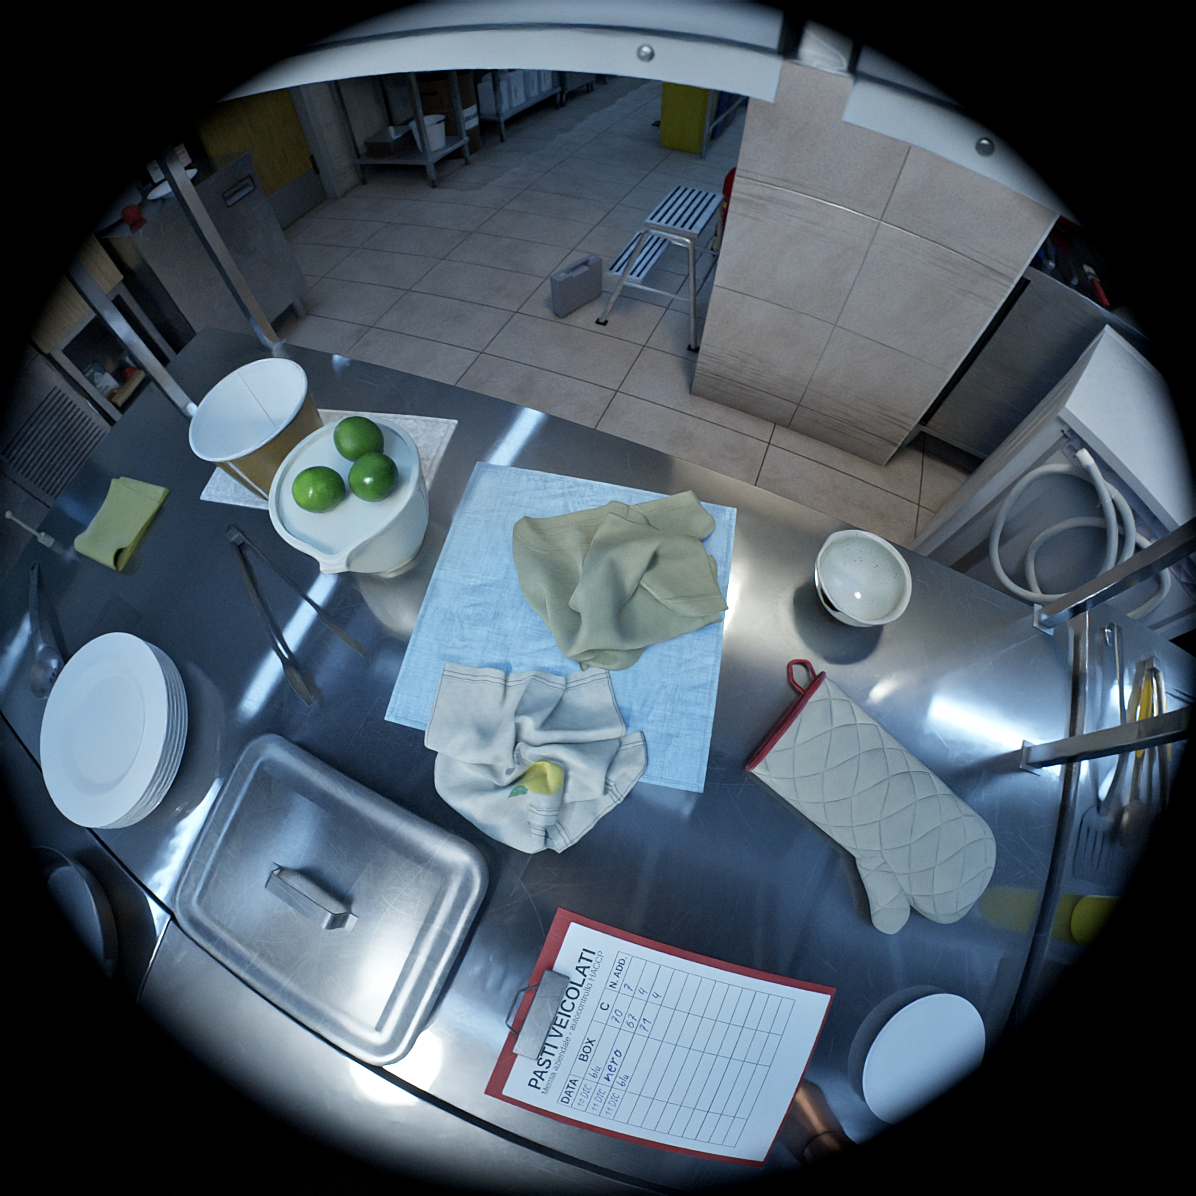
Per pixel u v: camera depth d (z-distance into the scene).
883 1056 0.385
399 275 2.300
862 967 0.436
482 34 0.137
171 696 0.517
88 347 1.782
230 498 0.680
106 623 0.603
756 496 0.671
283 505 0.506
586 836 0.504
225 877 0.438
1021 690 0.553
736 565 0.629
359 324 2.144
